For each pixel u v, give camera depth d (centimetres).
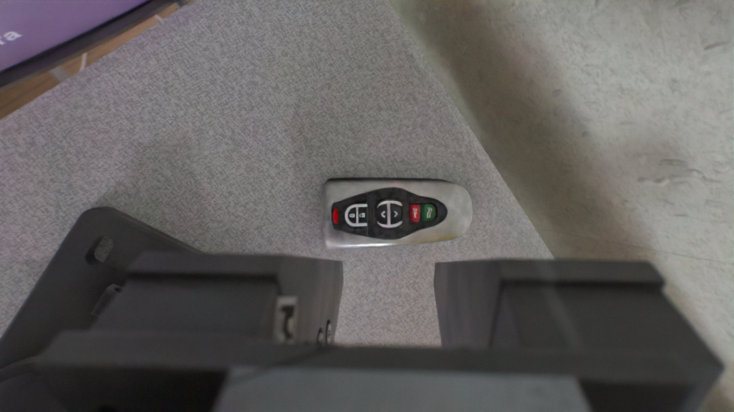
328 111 20.7
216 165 19.5
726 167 21.0
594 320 5.8
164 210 19.0
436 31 33.7
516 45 27.3
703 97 19.6
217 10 19.1
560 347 5.4
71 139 17.8
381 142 21.6
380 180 20.9
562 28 23.5
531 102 29.9
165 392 5.1
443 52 34.9
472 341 8.6
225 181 19.6
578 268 6.5
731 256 24.4
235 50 19.4
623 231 31.0
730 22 16.8
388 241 21.0
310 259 9.3
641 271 6.5
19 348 16.9
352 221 20.2
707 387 5.4
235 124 19.6
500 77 30.9
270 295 6.4
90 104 18.0
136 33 95.2
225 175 19.6
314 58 20.4
